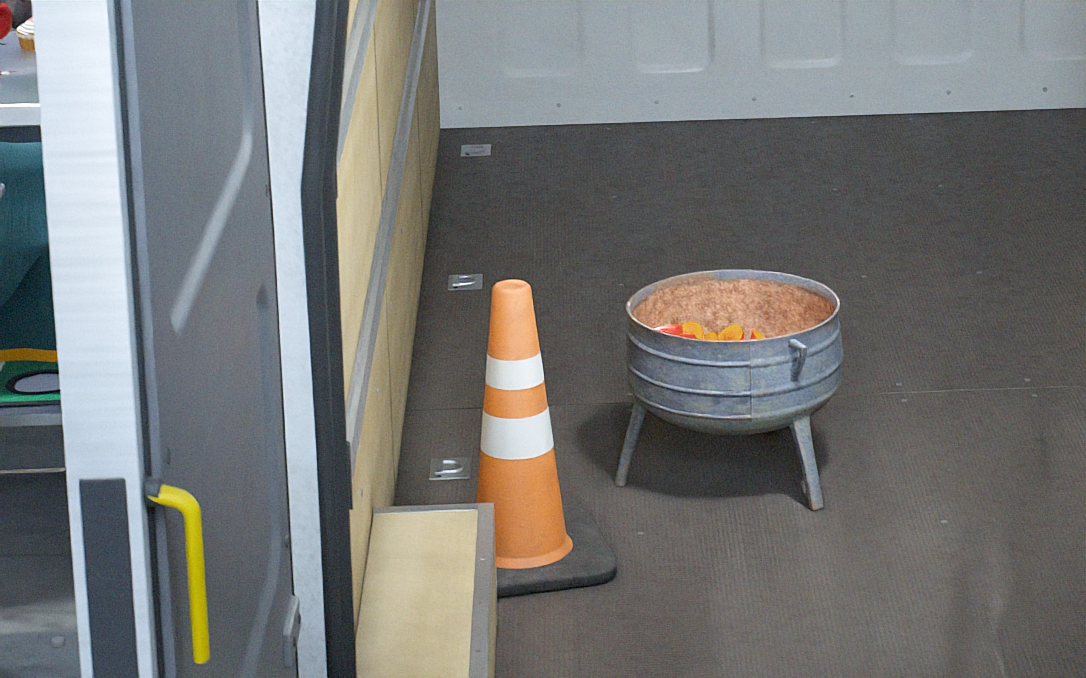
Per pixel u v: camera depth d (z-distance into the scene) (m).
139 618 2.247
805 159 6.760
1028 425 5.149
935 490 4.876
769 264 6.031
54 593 4.546
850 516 4.779
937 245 6.132
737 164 6.731
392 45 5.207
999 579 4.535
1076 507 4.798
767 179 6.612
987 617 4.405
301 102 3.197
